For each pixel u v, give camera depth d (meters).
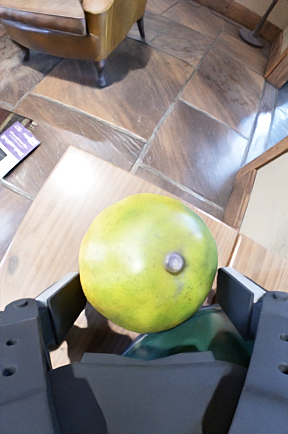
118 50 1.049
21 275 0.119
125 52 1.054
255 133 1.109
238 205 0.845
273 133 1.146
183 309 0.076
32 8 0.497
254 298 0.061
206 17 1.306
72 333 0.119
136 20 0.880
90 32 0.625
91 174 0.138
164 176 0.952
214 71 1.153
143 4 0.818
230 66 1.200
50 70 0.950
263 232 0.609
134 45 1.080
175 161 0.972
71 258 0.127
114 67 1.018
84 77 0.973
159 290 0.070
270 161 0.745
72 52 0.720
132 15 0.793
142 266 0.069
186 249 0.076
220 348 0.070
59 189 0.132
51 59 0.961
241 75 1.201
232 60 1.221
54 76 0.945
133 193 0.141
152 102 1.013
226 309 0.084
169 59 1.101
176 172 0.963
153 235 0.075
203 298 0.082
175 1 1.290
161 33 1.148
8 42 0.936
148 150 0.957
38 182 0.842
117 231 0.076
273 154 0.711
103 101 0.964
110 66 1.014
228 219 0.882
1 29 0.945
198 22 1.262
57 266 0.124
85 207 0.134
